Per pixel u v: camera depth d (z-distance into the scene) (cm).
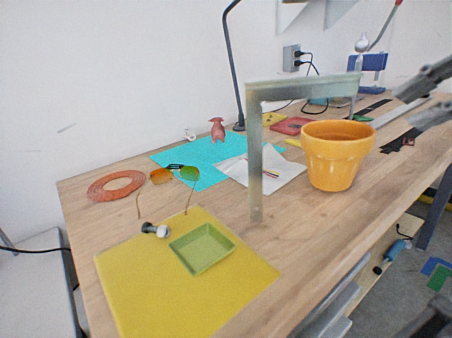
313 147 46.8
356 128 52.0
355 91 34.6
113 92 72.4
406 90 38.3
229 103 100.5
